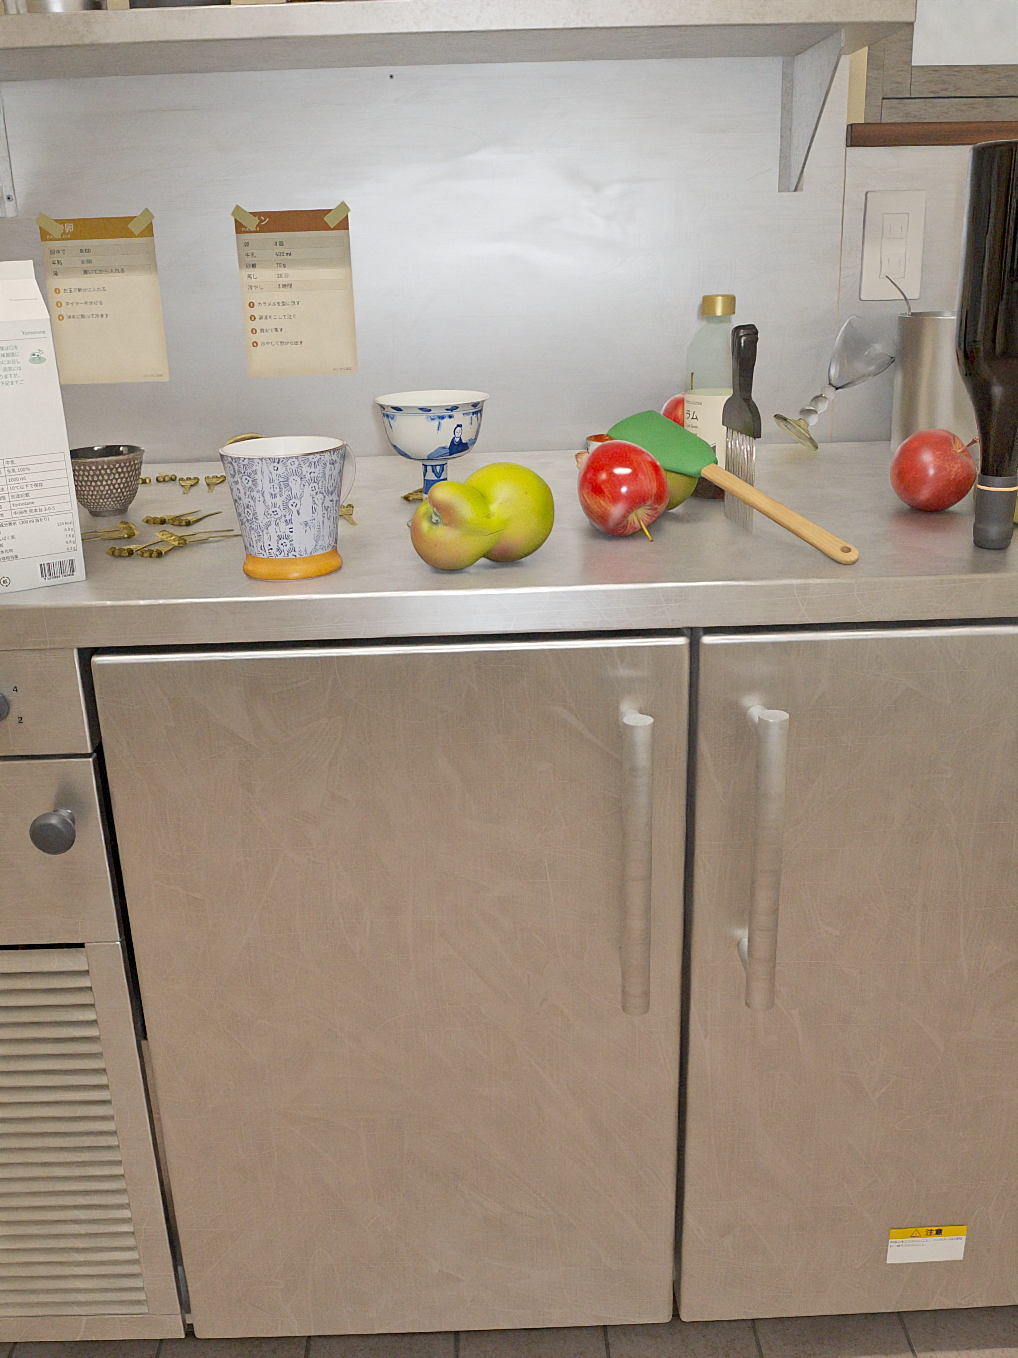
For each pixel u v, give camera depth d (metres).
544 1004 1.009
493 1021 1.013
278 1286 1.104
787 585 0.894
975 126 1.341
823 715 0.928
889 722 0.931
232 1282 1.101
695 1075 1.035
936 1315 1.237
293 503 0.903
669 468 1.033
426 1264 1.098
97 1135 1.057
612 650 0.908
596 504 0.994
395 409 1.027
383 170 1.362
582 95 1.340
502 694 0.918
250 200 1.370
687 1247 1.099
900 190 1.375
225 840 0.953
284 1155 1.055
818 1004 1.014
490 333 1.423
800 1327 1.229
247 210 1.373
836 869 0.972
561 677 0.914
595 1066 1.030
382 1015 1.009
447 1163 1.061
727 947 0.994
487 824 0.953
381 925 0.981
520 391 1.446
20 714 0.920
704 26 1.124
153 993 0.998
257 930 0.980
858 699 0.925
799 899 0.981
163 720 0.919
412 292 1.406
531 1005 1.009
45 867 0.963
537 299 1.412
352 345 1.424
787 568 0.921
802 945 0.995
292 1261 1.094
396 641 0.914
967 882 0.979
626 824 0.893
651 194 1.376
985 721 0.933
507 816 0.951
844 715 0.929
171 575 0.953
